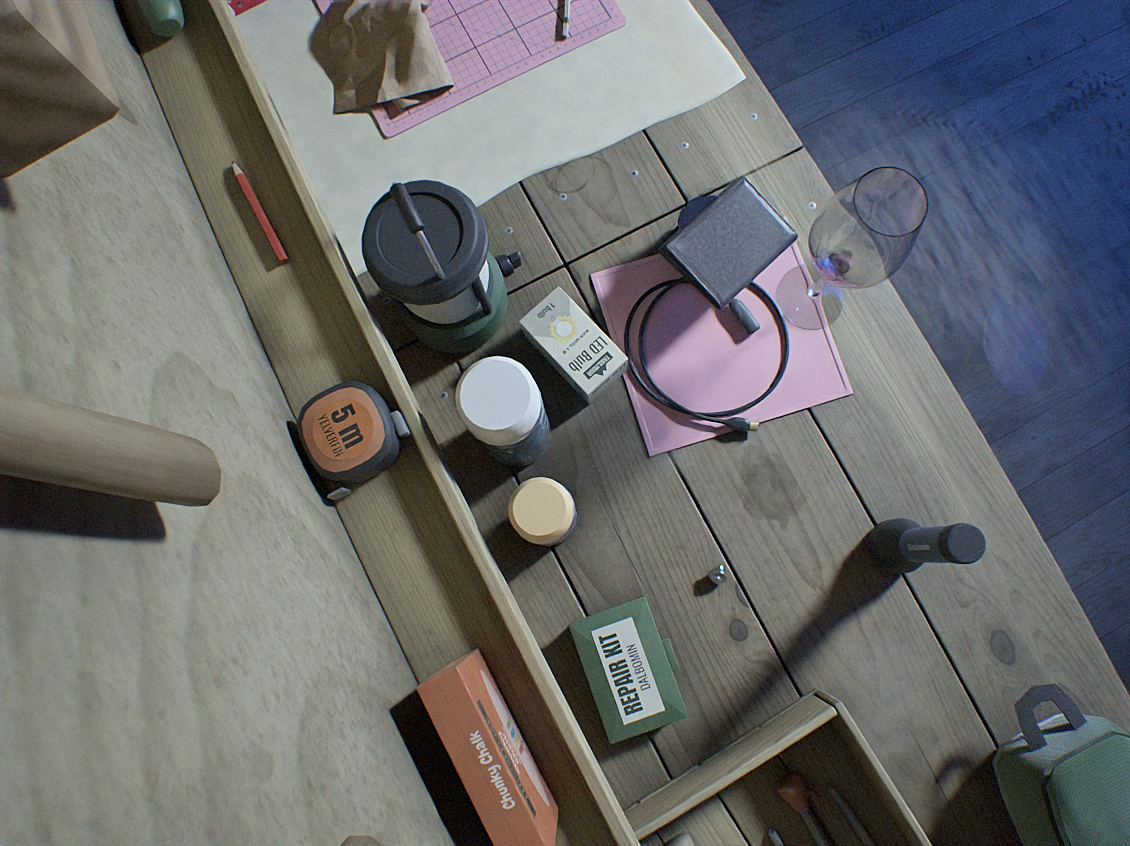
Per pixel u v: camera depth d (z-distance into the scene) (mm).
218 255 650
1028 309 1697
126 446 261
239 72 694
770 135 832
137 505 326
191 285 542
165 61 700
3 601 220
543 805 529
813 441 775
